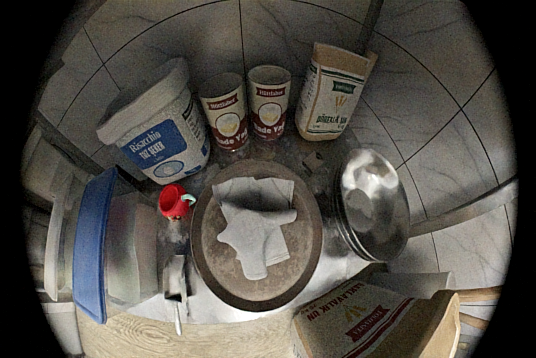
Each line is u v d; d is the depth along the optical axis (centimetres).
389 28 20.1
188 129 31.5
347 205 38.0
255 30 31.7
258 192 38.2
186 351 29.9
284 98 38.2
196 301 29.3
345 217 26.8
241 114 40.0
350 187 40.0
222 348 33.6
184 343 31.6
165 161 33.1
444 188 18.5
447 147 15.8
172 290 28.6
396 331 10.8
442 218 16.8
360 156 36.3
